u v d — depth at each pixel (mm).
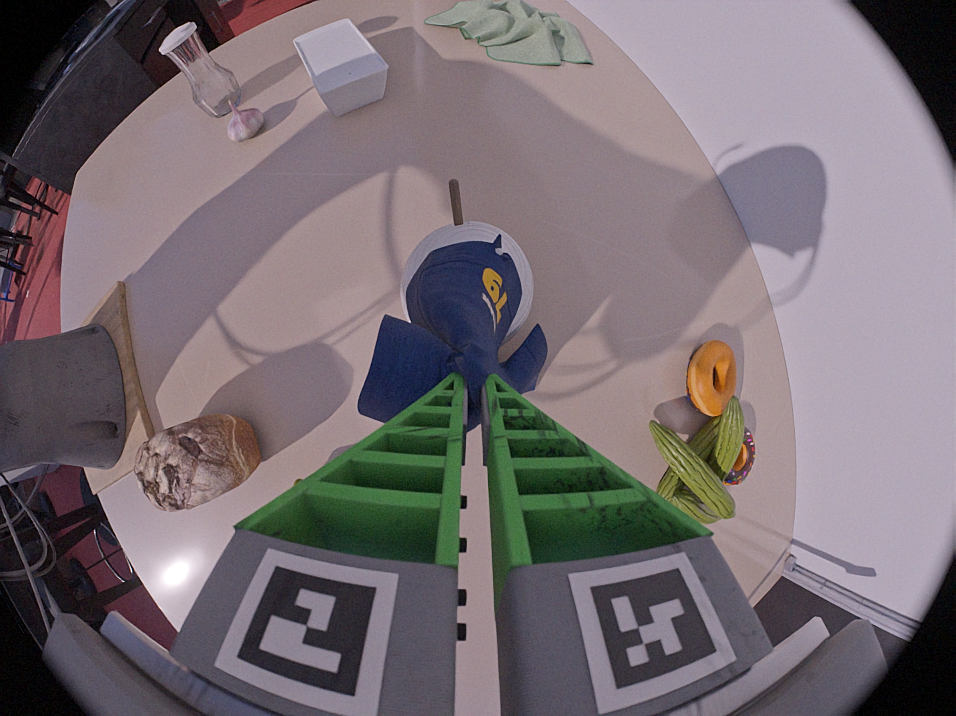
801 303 320
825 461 313
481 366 91
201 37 568
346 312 319
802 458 374
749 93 224
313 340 315
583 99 357
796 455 391
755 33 135
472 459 329
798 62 111
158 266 290
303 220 315
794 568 369
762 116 230
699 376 321
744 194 347
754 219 352
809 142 181
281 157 312
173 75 410
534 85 350
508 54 347
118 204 274
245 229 307
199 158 297
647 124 368
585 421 342
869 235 152
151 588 263
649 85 376
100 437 220
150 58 266
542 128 348
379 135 326
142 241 285
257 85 307
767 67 163
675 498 301
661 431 321
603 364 346
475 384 89
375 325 322
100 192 264
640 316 353
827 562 273
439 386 88
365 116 325
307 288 315
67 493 751
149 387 286
